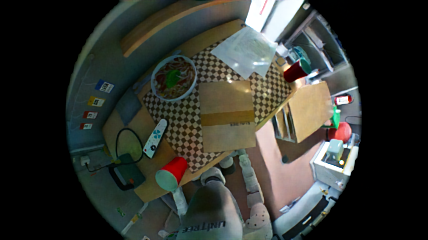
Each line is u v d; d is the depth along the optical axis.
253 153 1.203
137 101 0.336
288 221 0.889
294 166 1.189
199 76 0.347
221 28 0.359
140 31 0.153
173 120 0.340
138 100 0.342
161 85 0.278
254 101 0.343
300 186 1.168
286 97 0.344
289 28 0.772
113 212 0.308
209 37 0.356
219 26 0.360
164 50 0.336
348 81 0.464
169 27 0.248
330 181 0.668
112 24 0.088
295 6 0.338
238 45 0.351
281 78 0.348
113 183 0.558
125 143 0.337
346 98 0.589
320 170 0.942
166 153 0.337
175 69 0.281
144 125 0.341
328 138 1.151
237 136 0.334
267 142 1.209
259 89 0.344
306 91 0.790
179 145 0.337
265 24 0.899
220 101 0.338
